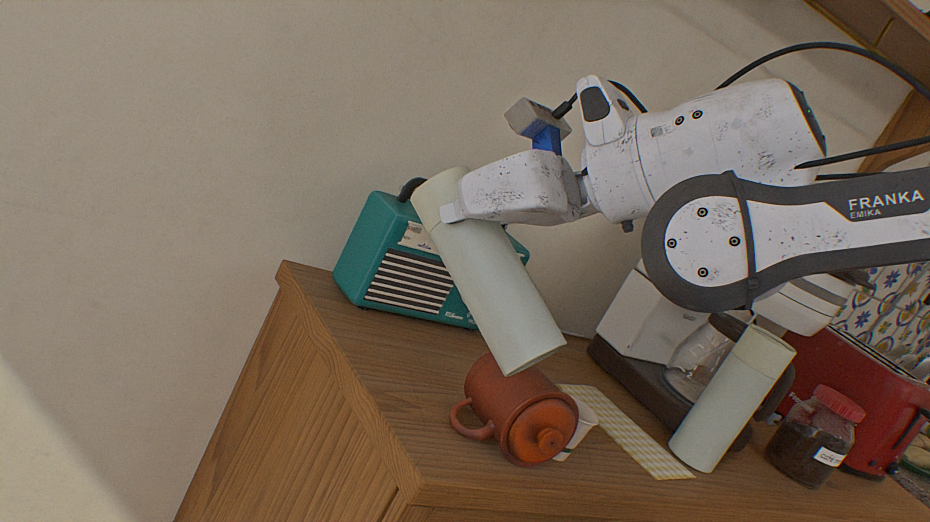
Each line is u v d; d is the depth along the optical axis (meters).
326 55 0.990
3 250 0.942
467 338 1.158
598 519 0.968
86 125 0.912
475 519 0.864
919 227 0.529
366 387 0.880
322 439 0.950
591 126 0.711
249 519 1.054
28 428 1.072
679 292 0.596
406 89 1.059
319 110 1.022
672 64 1.228
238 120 0.984
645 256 0.616
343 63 1.005
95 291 1.016
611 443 1.058
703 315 1.321
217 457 1.172
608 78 1.190
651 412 1.241
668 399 1.199
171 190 0.992
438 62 1.060
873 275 1.749
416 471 0.776
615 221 0.727
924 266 1.820
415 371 0.976
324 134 1.042
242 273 1.092
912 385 1.384
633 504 0.943
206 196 1.016
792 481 1.259
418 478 0.770
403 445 0.806
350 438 0.903
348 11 0.975
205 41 0.922
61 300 1.003
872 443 1.405
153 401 1.134
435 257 1.067
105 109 0.913
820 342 1.497
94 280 1.008
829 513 1.207
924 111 1.469
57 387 1.060
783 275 0.563
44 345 1.023
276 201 1.060
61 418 1.085
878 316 1.844
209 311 1.100
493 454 0.878
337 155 1.065
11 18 0.829
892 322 1.884
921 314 1.923
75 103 0.896
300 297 1.037
